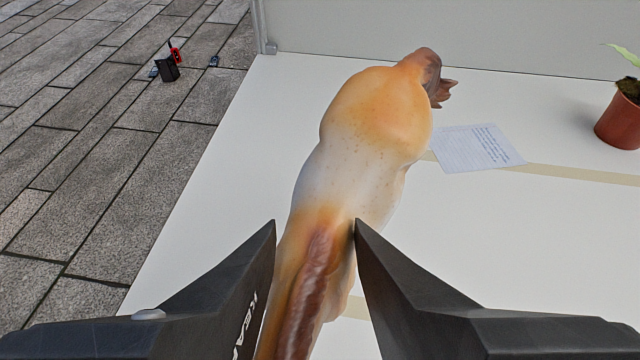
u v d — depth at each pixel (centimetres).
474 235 36.7
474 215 38.5
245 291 8.6
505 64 58.5
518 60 57.5
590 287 32.8
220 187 41.1
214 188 41.0
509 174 42.8
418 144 12.7
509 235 36.7
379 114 12.6
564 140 47.3
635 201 40.0
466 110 51.8
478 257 34.9
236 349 8.2
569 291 32.5
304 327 9.9
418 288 7.7
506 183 41.8
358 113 12.7
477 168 43.4
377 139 12.4
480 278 33.4
